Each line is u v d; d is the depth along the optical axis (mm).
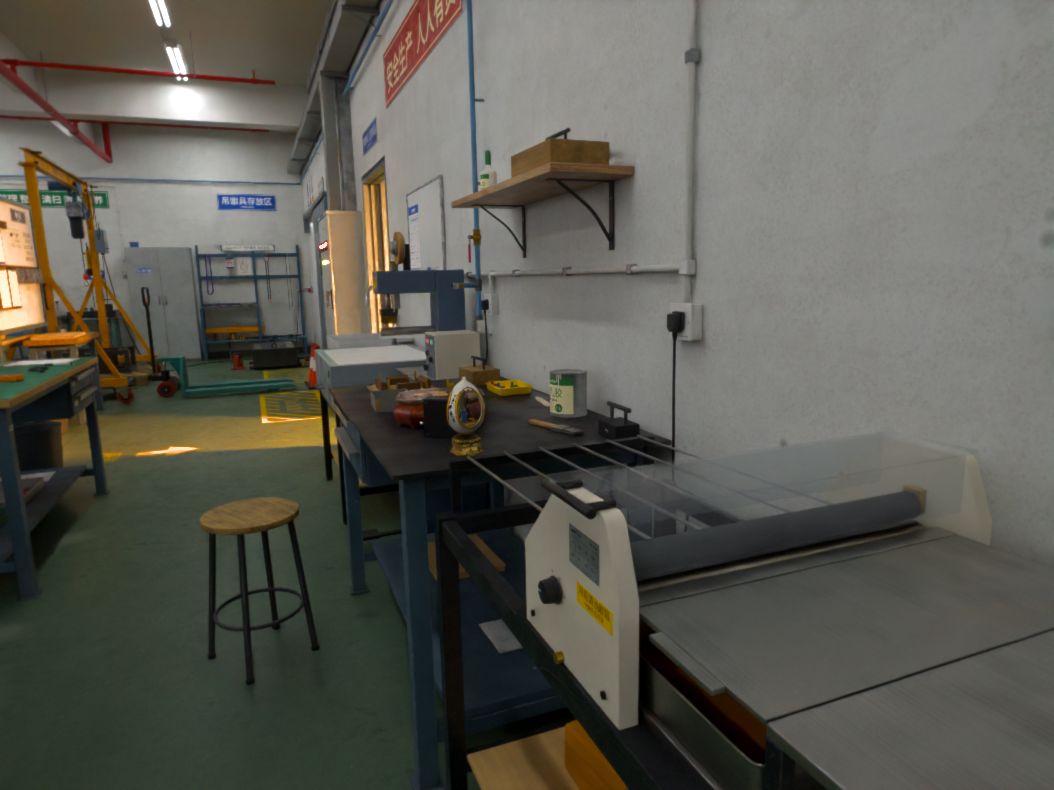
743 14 1342
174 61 7282
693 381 1600
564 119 2113
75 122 8296
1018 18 877
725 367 1486
